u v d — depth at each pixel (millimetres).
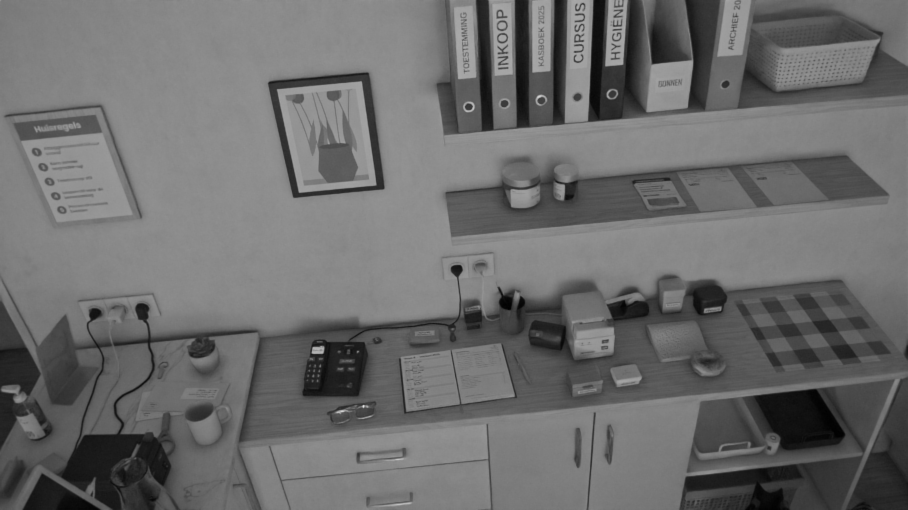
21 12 1654
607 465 2133
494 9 1445
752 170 2012
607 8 1461
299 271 2139
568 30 1481
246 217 2019
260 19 1710
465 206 1953
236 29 1719
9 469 1780
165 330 2229
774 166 2023
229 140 1882
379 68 1802
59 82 1757
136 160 1893
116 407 2007
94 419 1975
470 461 2076
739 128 1976
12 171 1882
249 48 1747
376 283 2186
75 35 1695
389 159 1950
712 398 1976
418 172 1980
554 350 2142
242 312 2211
